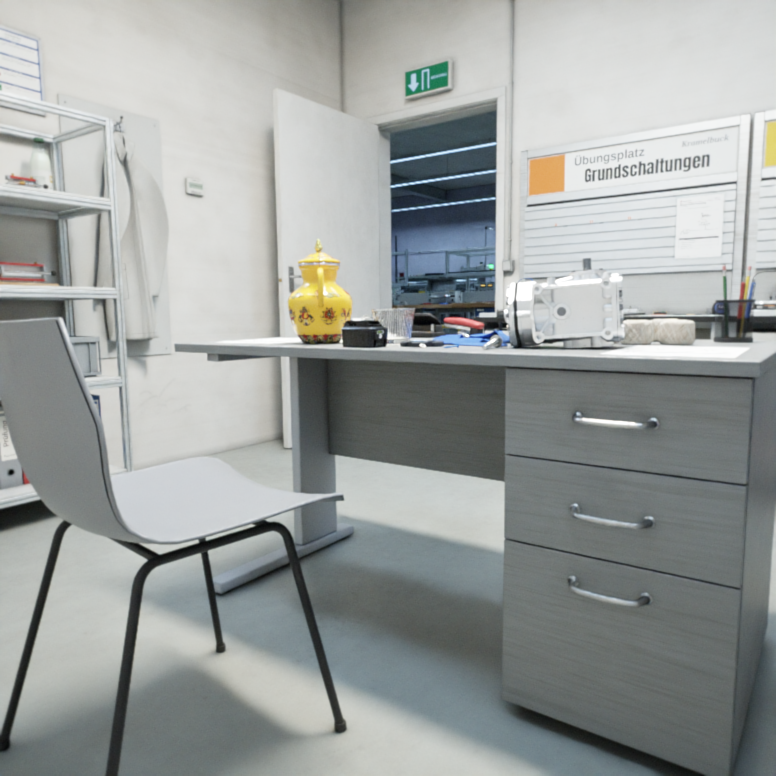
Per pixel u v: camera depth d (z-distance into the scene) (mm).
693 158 3151
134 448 3270
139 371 3266
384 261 4499
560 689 1196
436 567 2012
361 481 3049
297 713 1285
